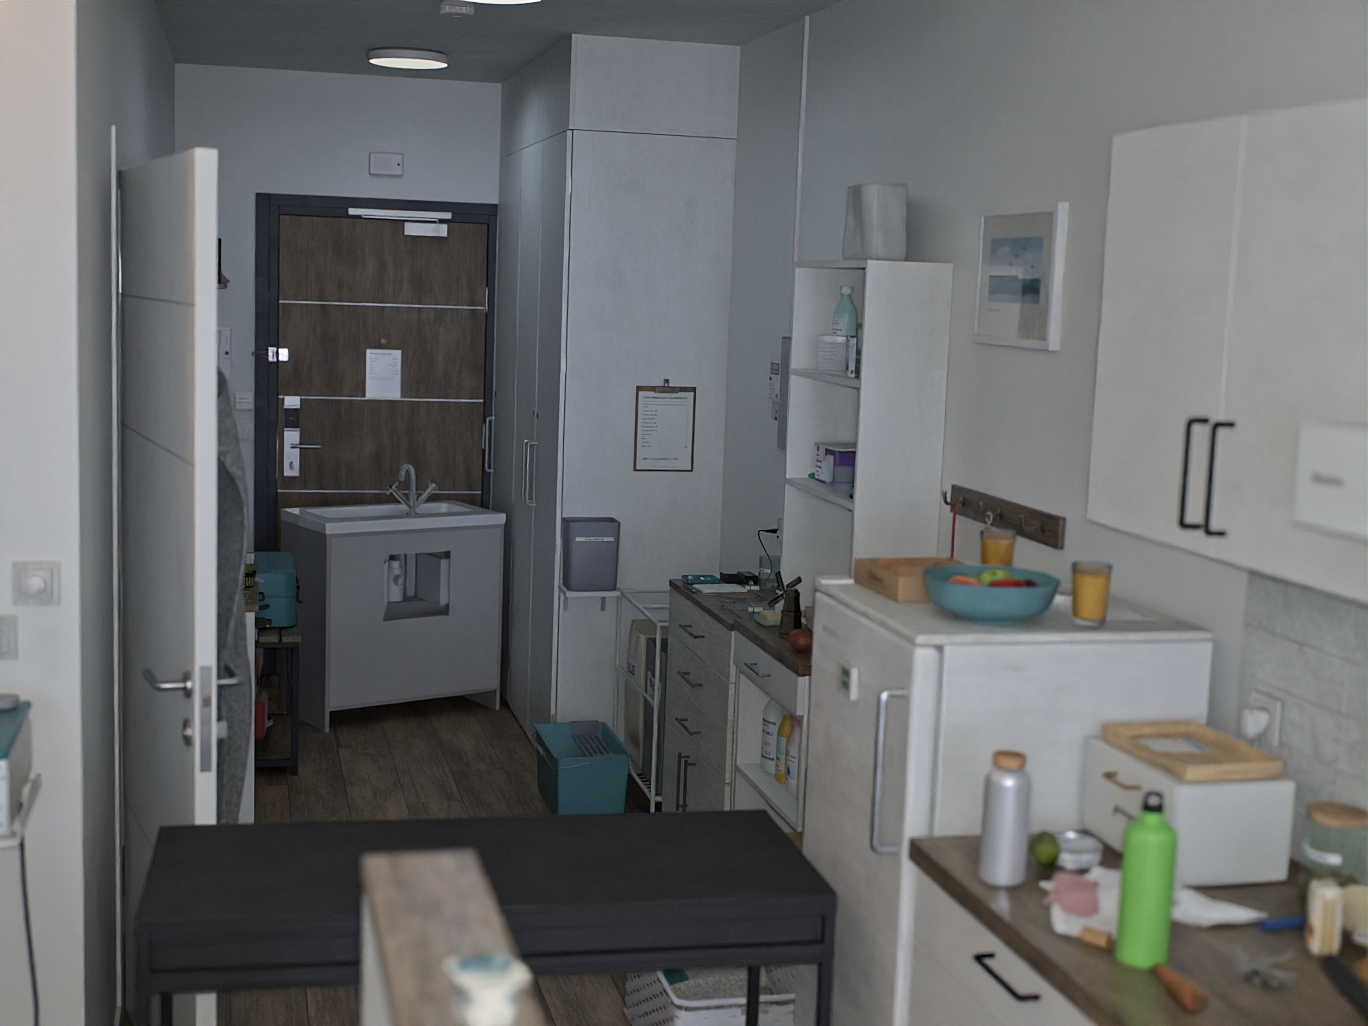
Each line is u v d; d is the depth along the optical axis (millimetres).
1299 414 2355
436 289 7753
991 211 4062
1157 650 3048
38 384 3101
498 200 7774
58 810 3214
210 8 5765
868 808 3155
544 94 6600
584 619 6361
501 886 3046
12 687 3163
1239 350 2498
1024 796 2710
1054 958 2439
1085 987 2340
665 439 6330
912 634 2954
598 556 6185
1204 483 2589
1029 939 2509
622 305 6232
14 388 3092
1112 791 2920
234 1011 4268
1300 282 2354
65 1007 3268
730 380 6318
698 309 6302
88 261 3324
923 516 4406
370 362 7726
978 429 4186
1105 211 3571
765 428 5893
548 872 3127
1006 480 4032
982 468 4163
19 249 3062
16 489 3117
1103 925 2565
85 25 3227
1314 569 2321
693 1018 3838
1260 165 2447
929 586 3083
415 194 7682
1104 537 3571
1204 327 2590
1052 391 3804
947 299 4340
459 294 7780
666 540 6395
